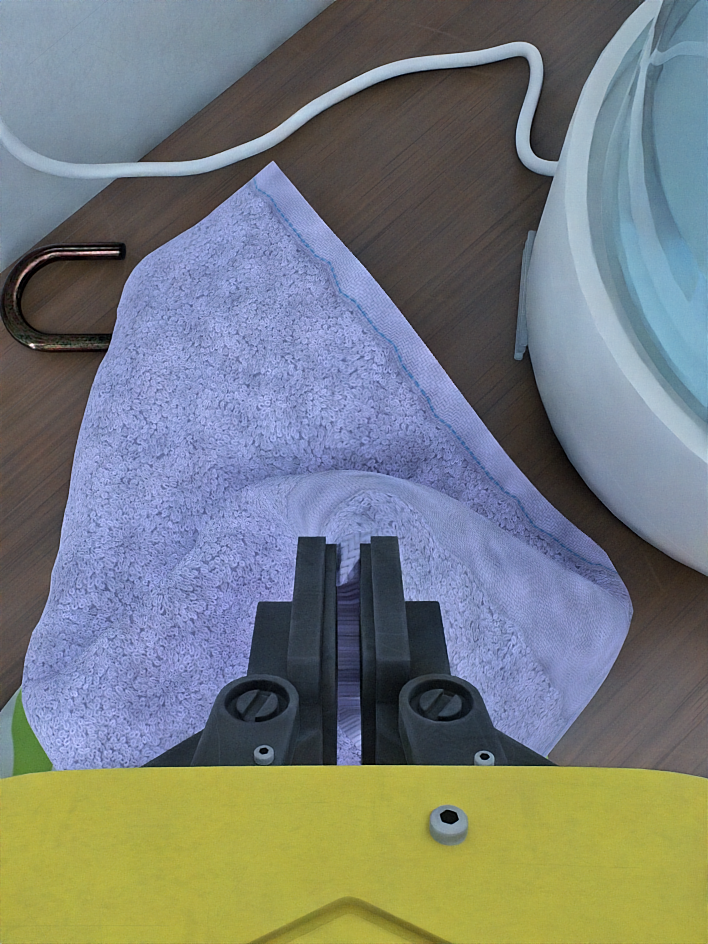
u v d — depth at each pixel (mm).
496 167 351
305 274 286
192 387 281
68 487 326
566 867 91
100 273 347
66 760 242
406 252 343
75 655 265
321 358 272
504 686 231
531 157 340
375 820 96
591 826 95
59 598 270
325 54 367
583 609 253
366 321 272
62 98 344
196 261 305
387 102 360
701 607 306
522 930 84
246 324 284
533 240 307
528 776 102
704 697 298
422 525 209
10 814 98
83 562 272
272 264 293
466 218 346
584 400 257
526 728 248
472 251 342
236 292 291
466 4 370
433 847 93
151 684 247
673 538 270
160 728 247
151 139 398
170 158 358
